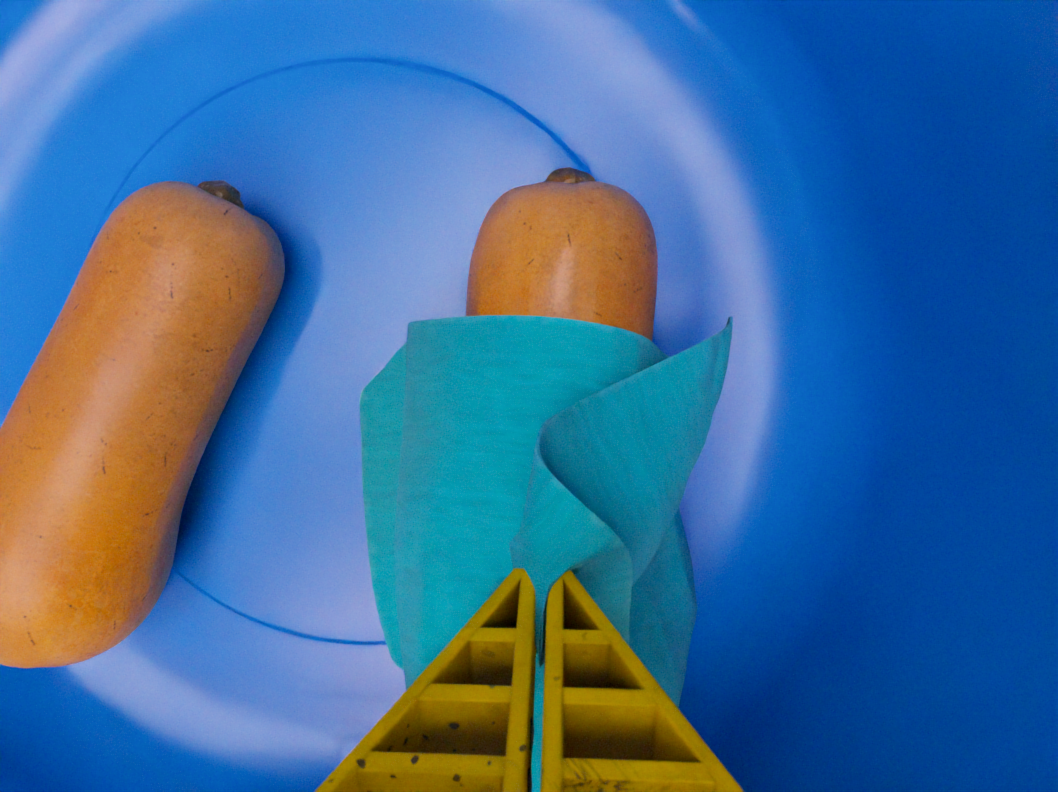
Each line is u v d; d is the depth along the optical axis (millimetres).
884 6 167
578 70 226
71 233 236
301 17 227
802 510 224
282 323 234
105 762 233
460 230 230
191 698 245
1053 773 135
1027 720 143
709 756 108
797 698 200
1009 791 141
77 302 190
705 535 235
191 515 240
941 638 169
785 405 227
